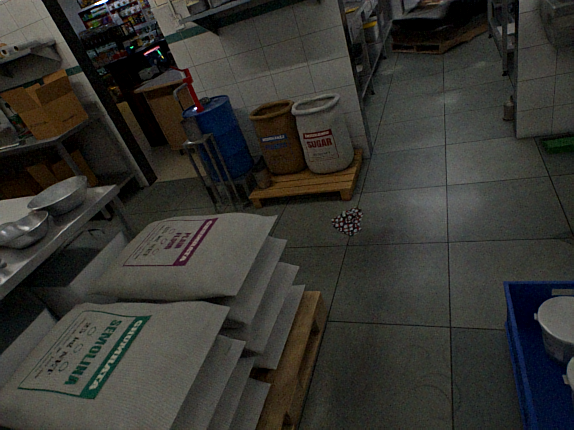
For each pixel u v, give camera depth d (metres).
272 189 2.889
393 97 3.930
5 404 1.095
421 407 1.401
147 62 4.768
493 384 1.389
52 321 1.538
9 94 3.036
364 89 3.730
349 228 2.380
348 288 1.984
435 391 1.432
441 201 2.329
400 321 1.726
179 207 3.370
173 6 2.771
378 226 2.319
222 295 1.279
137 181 3.919
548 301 1.374
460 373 1.457
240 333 1.421
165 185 3.881
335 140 2.636
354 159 2.877
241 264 1.350
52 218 1.687
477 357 1.487
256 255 1.392
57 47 3.283
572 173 2.174
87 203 1.705
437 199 2.356
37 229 1.483
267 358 1.497
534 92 2.424
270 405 1.430
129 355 1.078
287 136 2.794
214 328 1.151
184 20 2.501
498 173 2.381
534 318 1.348
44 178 3.629
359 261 2.122
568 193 2.056
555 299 1.372
